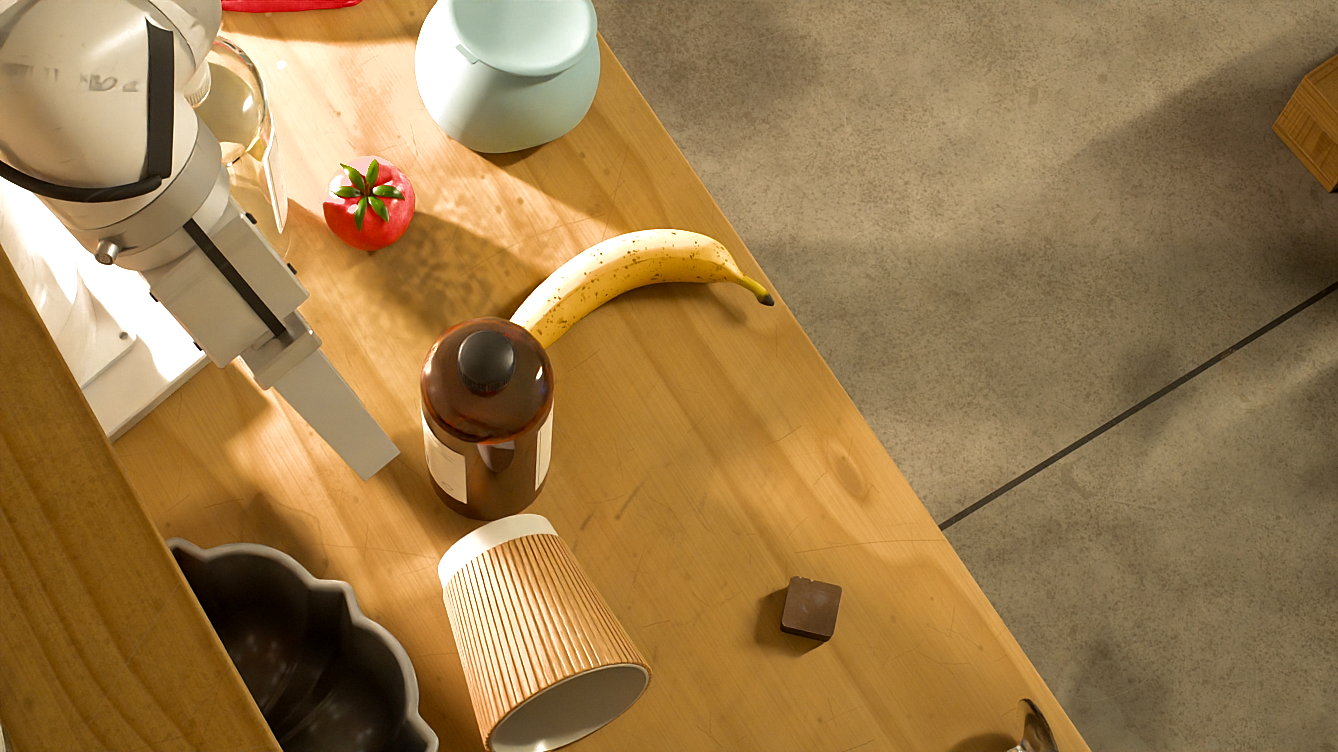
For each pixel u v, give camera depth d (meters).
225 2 1.476
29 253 1.282
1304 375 2.405
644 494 1.374
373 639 1.239
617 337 1.413
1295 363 2.410
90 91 0.928
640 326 1.417
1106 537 2.319
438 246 1.430
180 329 1.380
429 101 1.432
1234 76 2.543
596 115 1.473
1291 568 2.319
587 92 1.434
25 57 0.921
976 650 1.349
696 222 1.448
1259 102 2.532
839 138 2.480
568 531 1.362
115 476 0.751
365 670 1.282
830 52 2.521
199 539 1.345
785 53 2.517
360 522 1.356
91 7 0.938
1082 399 2.378
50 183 0.946
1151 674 2.266
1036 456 2.349
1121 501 2.336
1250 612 2.298
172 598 0.736
